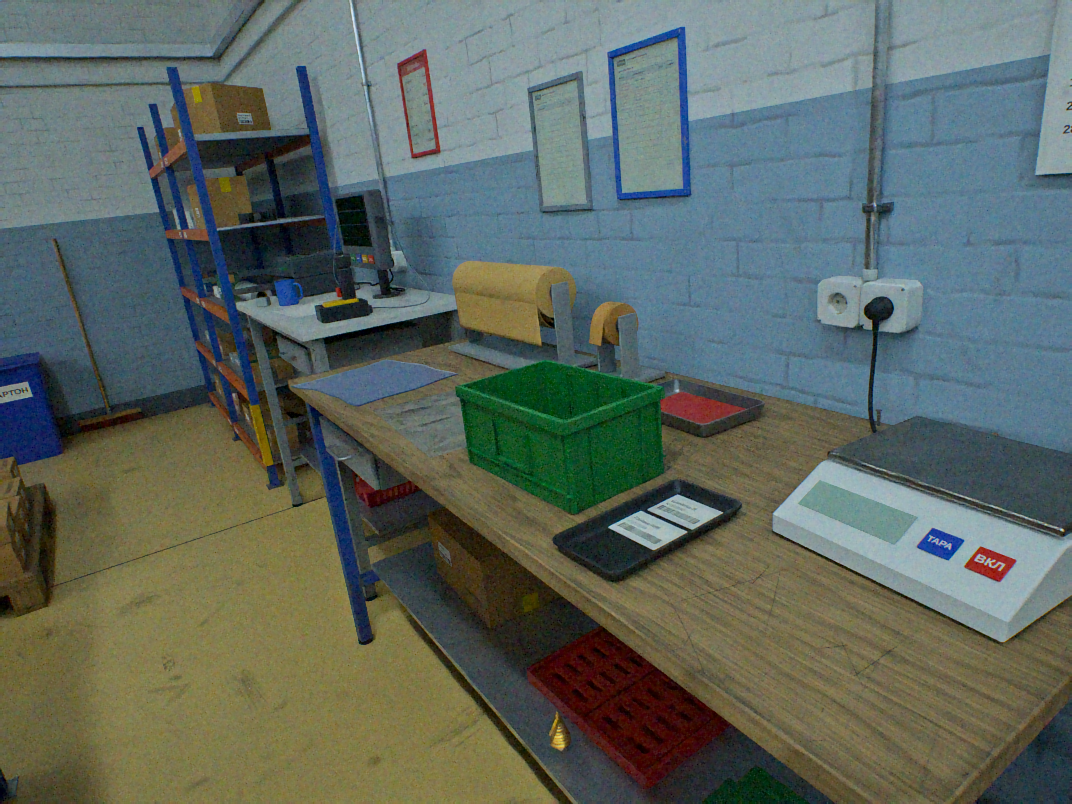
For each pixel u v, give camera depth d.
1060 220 0.932
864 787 0.513
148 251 4.854
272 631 2.312
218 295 3.930
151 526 3.224
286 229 4.232
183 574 2.752
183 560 2.866
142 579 2.750
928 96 1.030
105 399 4.848
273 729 1.874
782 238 1.311
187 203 4.925
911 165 1.077
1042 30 0.895
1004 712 0.565
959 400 1.108
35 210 4.459
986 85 0.964
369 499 2.565
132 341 4.915
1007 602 0.637
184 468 3.933
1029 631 0.652
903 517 0.761
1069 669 0.601
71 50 4.345
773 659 0.654
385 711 1.893
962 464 0.802
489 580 1.761
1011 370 1.032
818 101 1.179
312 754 1.773
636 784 1.293
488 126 2.088
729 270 1.440
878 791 0.509
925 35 1.013
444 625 1.832
